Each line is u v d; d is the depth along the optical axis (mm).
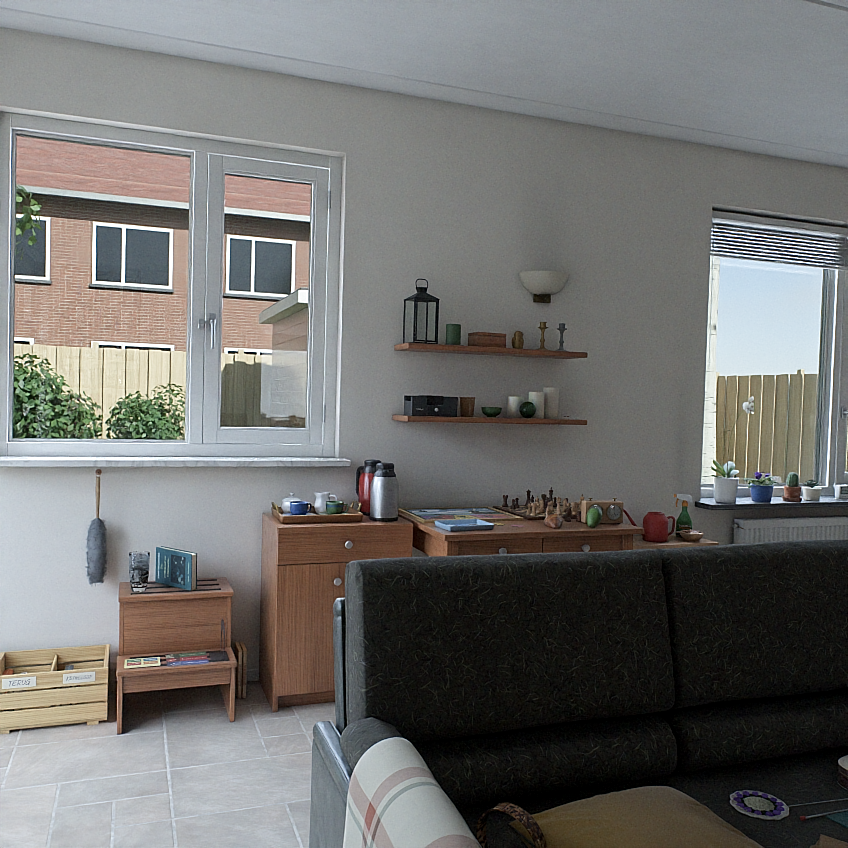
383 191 3647
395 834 1244
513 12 2866
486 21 2940
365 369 3652
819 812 1708
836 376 4789
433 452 3783
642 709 1809
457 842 1177
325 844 1612
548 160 3928
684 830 1404
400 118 3661
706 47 3099
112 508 3306
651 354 4179
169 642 3143
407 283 3705
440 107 3725
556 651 1736
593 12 2849
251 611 3519
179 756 2772
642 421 4177
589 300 4039
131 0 2859
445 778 1617
